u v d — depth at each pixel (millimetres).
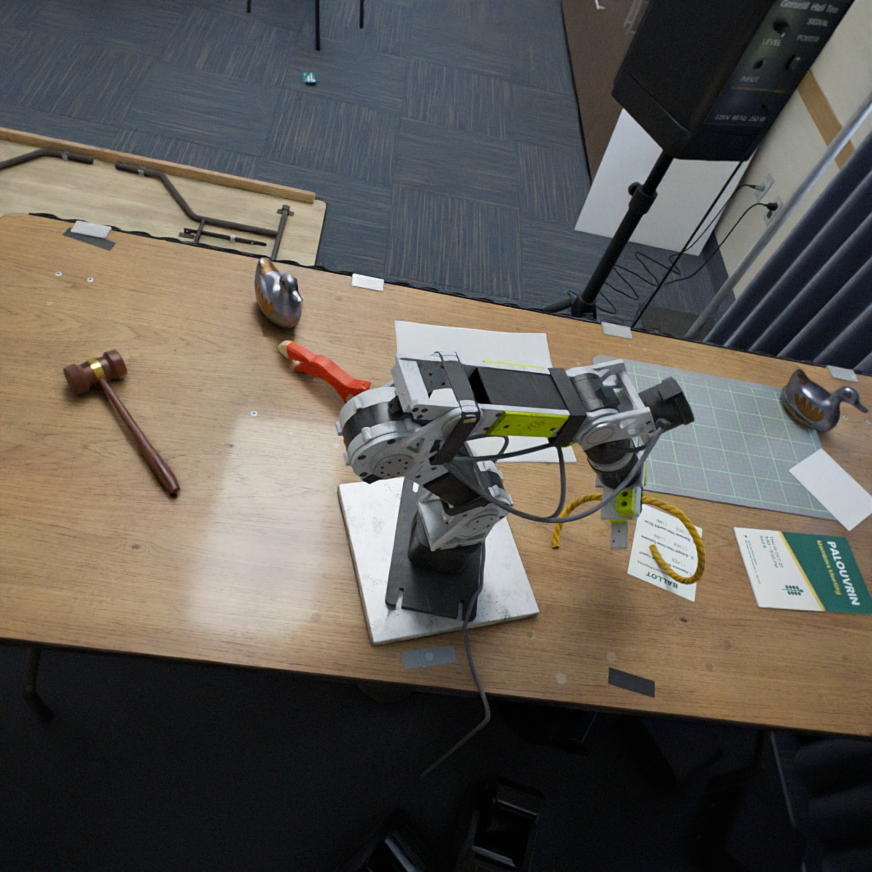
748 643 1073
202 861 1387
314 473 1088
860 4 2659
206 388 1137
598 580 1082
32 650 1315
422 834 1408
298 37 3888
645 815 1610
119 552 953
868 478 1333
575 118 4007
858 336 2038
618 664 1009
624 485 789
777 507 1239
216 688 1576
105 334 1158
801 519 1239
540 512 1133
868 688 1071
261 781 1489
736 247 3222
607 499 783
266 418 1128
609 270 2019
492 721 1660
